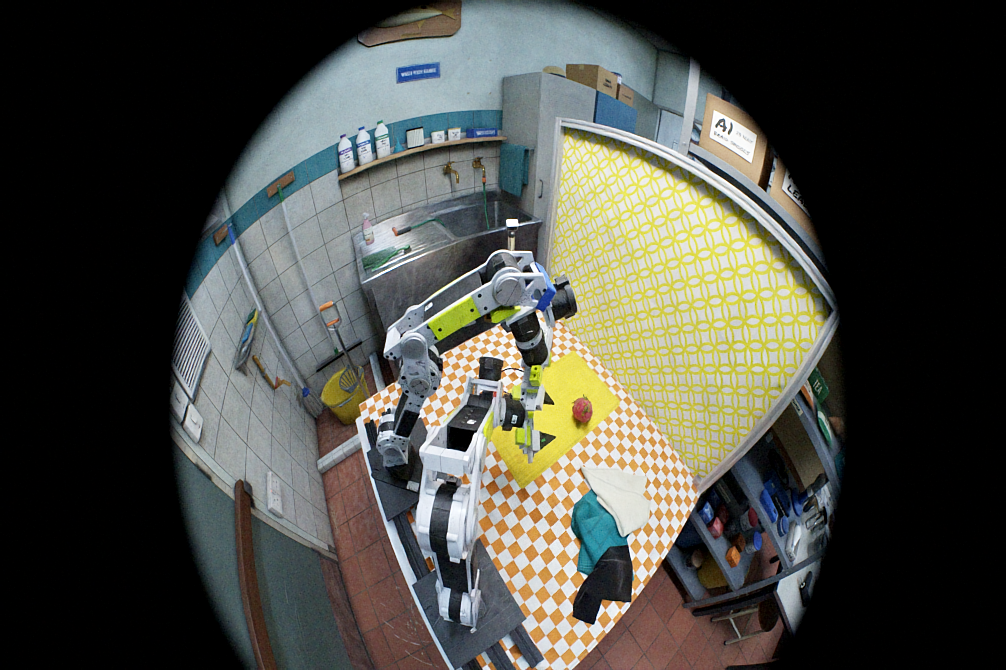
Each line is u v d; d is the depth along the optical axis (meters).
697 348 0.626
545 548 0.680
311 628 0.630
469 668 0.476
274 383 1.098
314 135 0.695
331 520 1.312
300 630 0.556
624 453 0.840
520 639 0.523
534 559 0.664
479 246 1.347
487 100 1.150
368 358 1.985
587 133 0.591
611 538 0.678
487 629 0.525
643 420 0.913
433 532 0.288
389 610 1.094
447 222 1.592
